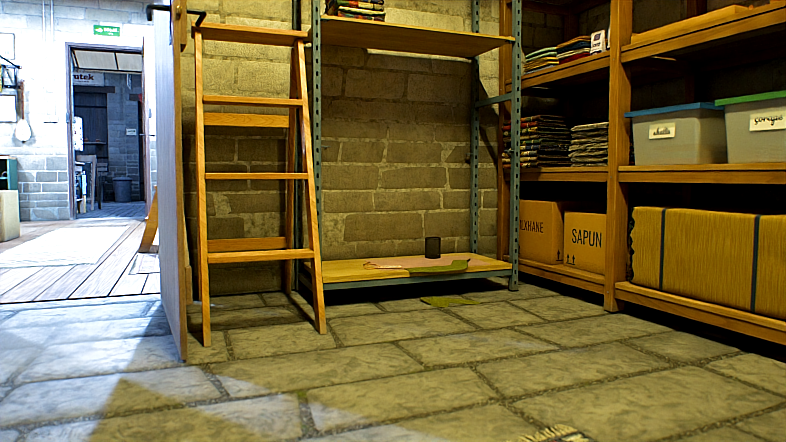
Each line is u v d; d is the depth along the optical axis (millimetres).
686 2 2246
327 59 2479
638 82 2454
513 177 2411
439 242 2583
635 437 1065
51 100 6239
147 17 1531
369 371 1441
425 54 2667
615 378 1394
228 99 1846
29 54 6122
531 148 2485
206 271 1694
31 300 2231
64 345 1641
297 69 2034
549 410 1195
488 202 2855
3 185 6099
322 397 1270
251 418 1156
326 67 2480
